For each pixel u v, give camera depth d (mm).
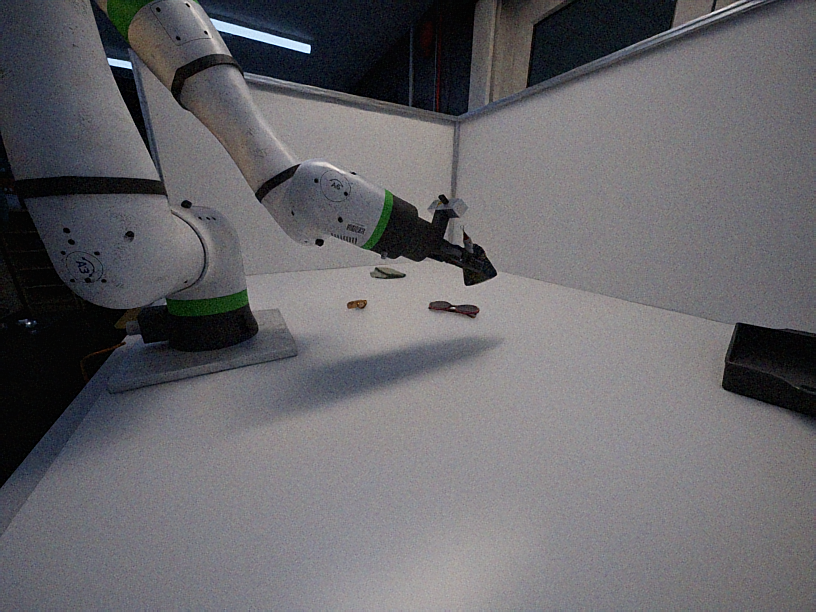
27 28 276
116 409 410
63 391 1729
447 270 1424
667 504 287
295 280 1175
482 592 218
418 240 502
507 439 366
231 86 461
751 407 435
